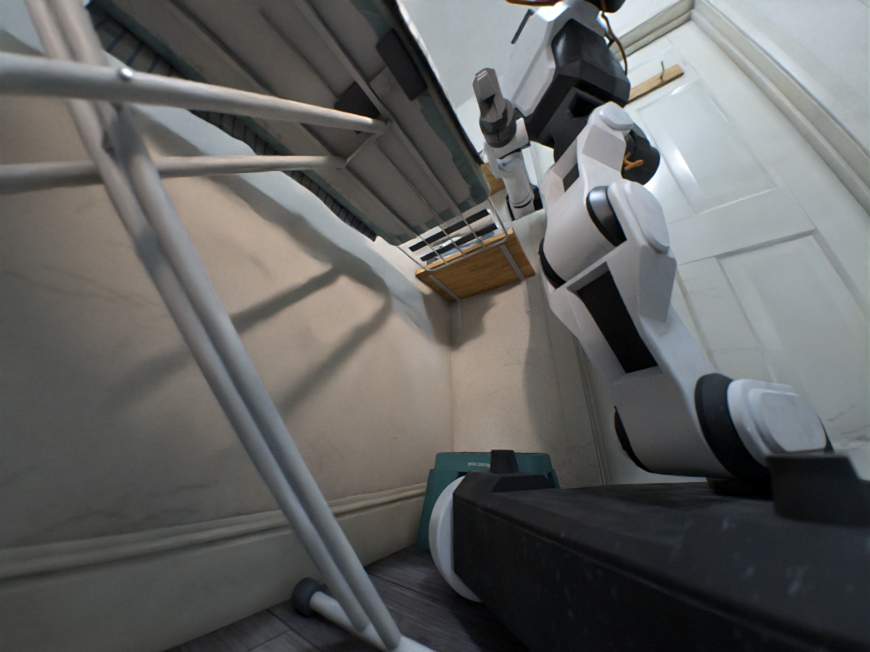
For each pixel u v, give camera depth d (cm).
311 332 59.8
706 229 80.3
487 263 95.1
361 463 63.5
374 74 42.3
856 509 12.5
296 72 41.8
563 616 21.9
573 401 79.4
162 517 34.3
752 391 31.5
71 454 29.1
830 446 38.4
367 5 34.8
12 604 22.6
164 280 23.9
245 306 49.2
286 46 38.7
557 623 22.3
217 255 46.9
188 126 46.6
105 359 33.0
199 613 33.7
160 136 42.7
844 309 58.8
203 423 40.4
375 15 35.7
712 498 40.3
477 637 35.0
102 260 34.5
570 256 45.9
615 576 18.5
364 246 81.1
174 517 35.3
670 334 37.1
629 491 48.8
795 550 12.4
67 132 33.4
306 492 25.4
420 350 94.5
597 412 82.9
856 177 60.7
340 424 61.0
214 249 46.6
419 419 85.7
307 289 61.2
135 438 33.9
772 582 12.2
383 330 80.3
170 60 39.5
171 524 34.8
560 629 22.0
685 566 15.4
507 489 38.5
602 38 64.3
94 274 33.6
